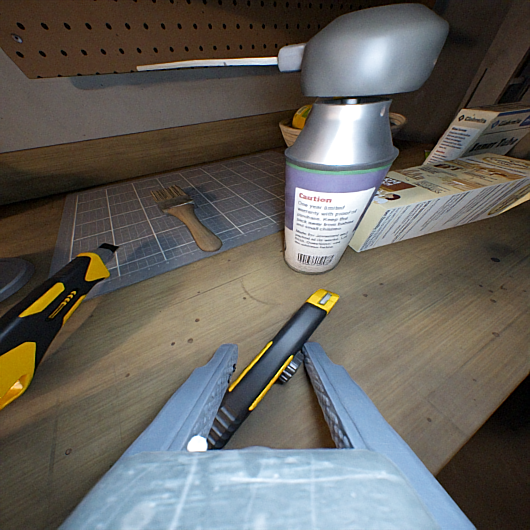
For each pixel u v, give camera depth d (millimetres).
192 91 359
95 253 187
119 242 237
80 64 267
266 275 187
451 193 157
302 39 359
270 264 198
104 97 314
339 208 104
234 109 414
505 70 502
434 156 264
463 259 187
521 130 224
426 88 619
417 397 112
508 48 482
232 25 305
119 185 374
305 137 87
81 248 232
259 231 236
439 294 161
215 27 298
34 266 218
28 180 335
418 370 122
